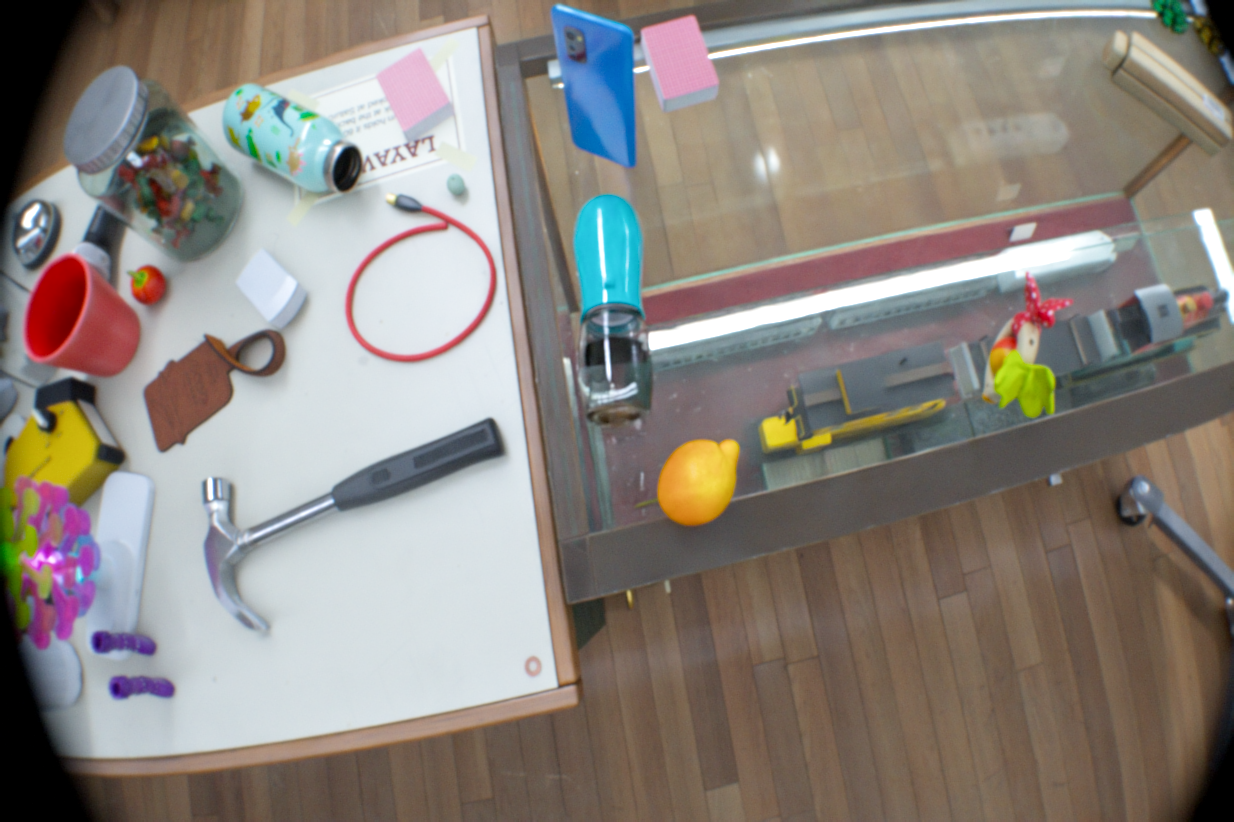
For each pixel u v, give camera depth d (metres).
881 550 1.439
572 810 1.311
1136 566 1.415
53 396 0.546
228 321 0.605
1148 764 1.296
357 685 0.520
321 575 0.543
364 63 0.681
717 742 1.343
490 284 0.603
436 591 0.539
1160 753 1.300
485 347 0.594
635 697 1.368
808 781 1.319
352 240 0.624
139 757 0.502
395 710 0.515
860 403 0.685
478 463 0.558
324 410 0.580
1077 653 1.370
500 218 0.628
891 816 1.296
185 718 0.510
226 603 0.516
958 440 1.113
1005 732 1.332
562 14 0.456
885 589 1.418
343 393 0.584
